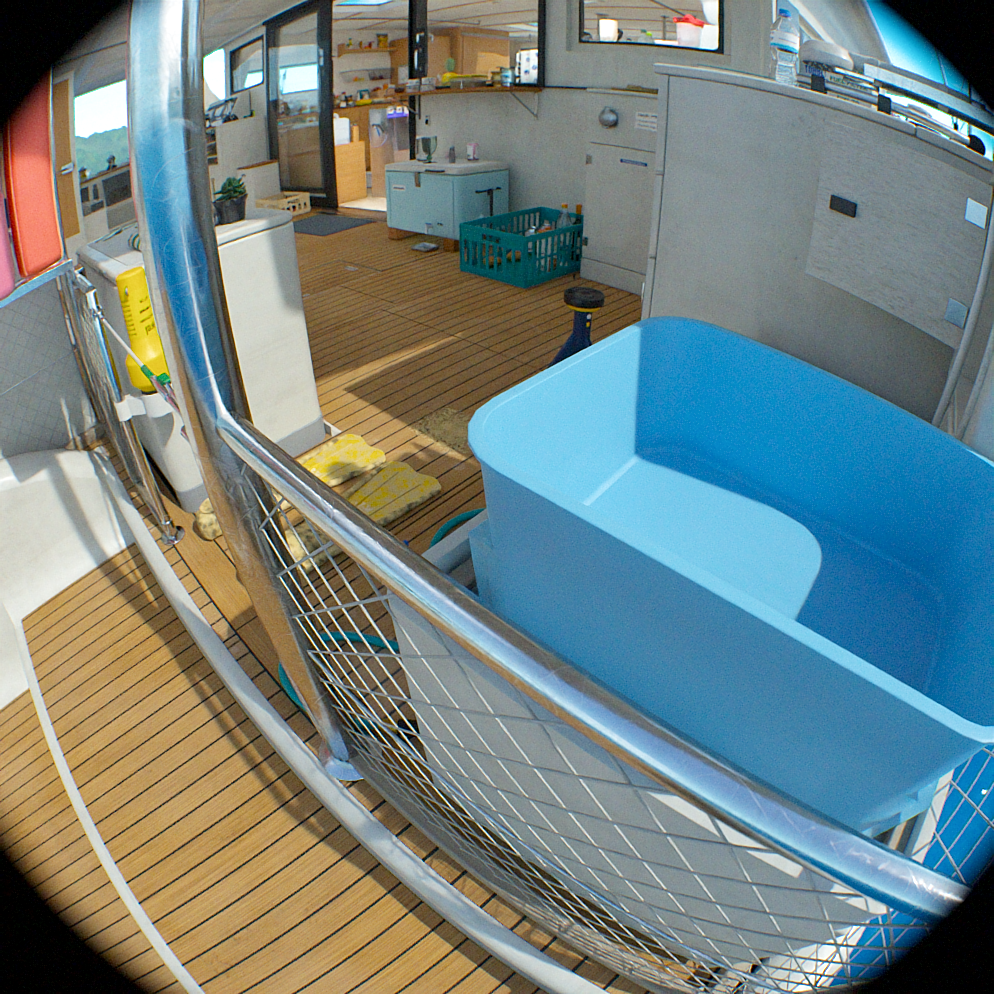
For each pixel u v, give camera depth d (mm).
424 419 1562
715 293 948
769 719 284
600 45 2099
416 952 728
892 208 576
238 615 1025
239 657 949
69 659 1145
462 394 1667
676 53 1895
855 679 224
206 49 3969
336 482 1327
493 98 2635
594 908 620
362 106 5257
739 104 711
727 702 303
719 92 720
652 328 509
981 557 360
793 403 479
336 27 4498
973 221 469
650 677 345
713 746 337
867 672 214
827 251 703
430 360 1839
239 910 744
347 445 1450
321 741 833
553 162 2649
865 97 565
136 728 1032
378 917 781
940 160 517
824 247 704
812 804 292
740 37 1618
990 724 203
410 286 2418
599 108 1974
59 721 991
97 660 1161
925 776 213
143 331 878
